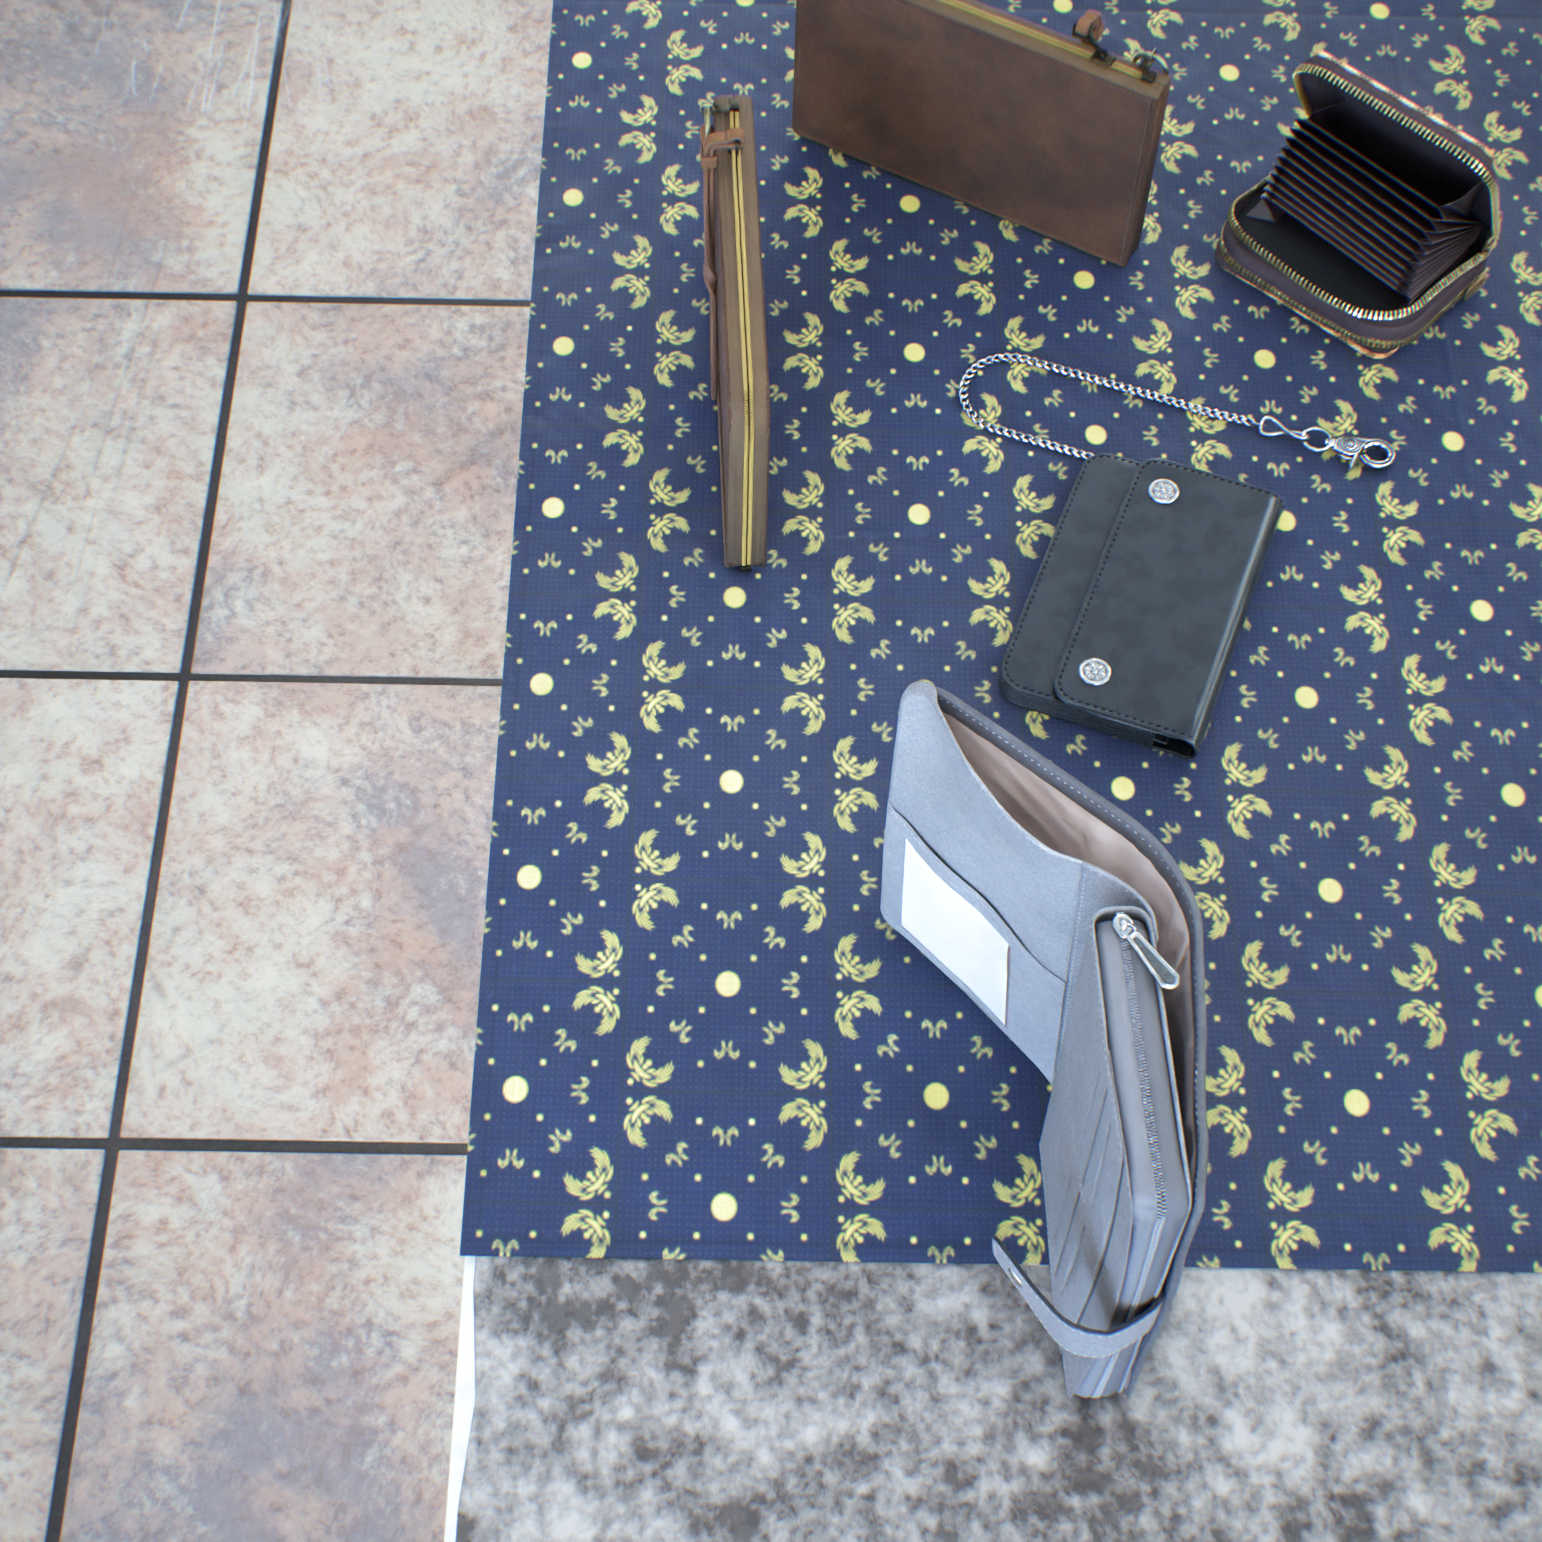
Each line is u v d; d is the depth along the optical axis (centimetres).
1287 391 135.0
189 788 227.5
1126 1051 93.3
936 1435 105.4
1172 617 124.9
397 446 248.2
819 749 122.8
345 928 220.3
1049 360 135.8
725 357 120.1
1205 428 133.6
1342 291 136.1
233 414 249.9
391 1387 199.2
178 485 245.3
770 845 119.9
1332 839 120.6
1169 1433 105.6
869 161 142.9
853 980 116.3
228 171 267.0
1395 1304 108.7
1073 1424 105.8
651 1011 115.3
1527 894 119.2
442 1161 209.1
